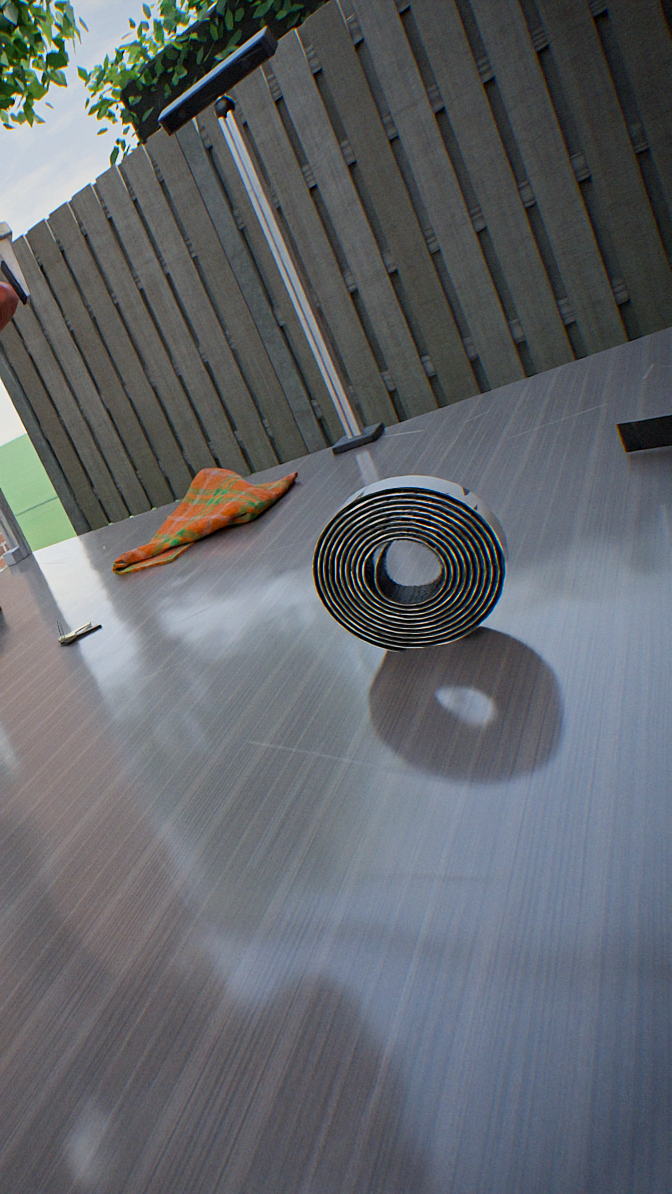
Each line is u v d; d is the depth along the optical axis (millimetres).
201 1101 282
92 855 468
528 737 378
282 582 752
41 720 719
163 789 500
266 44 984
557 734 371
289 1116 261
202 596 831
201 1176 257
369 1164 236
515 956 276
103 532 1485
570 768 346
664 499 537
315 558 521
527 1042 247
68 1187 276
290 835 397
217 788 470
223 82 1036
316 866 367
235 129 1055
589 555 514
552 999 255
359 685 502
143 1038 321
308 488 1043
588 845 304
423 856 340
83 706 701
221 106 1049
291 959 323
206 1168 258
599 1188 204
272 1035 293
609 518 549
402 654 512
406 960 296
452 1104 240
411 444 999
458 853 332
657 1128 210
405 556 664
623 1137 211
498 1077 241
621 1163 206
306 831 394
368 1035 275
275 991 311
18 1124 311
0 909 461
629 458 629
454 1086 245
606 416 747
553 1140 219
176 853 429
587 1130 217
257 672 593
